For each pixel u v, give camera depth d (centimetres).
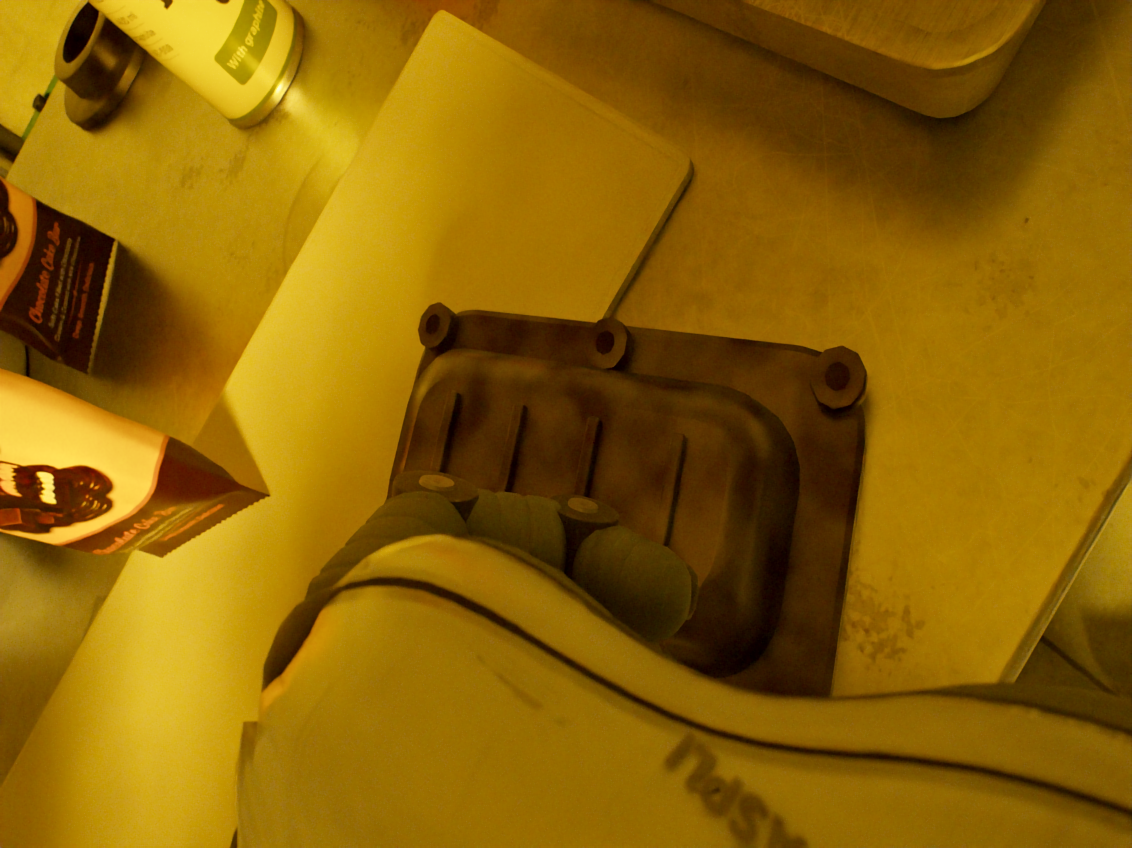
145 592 34.7
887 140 22.8
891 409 20.8
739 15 24.4
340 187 35.1
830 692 19.1
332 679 5.5
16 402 23.5
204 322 38.7
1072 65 20.7
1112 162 19.6
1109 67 20.2
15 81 186.5
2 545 43.2
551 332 25.8
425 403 24.1
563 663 5.1
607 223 26.8
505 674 5.1
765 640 19.8
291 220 37.1
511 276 28.4
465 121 31.9
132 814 31.2
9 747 37.7
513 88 31.0
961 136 21.7
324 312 33.3
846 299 22.2
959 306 20.6
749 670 20.1
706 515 18.9
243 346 36.4
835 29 20.2
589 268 26.7
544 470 21.5
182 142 44.8
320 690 5.5
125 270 44.3
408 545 6.2
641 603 9.8
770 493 19.0
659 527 19.1
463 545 6.1
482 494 10.5
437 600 5.6
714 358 22.7
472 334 27.4
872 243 22.2
